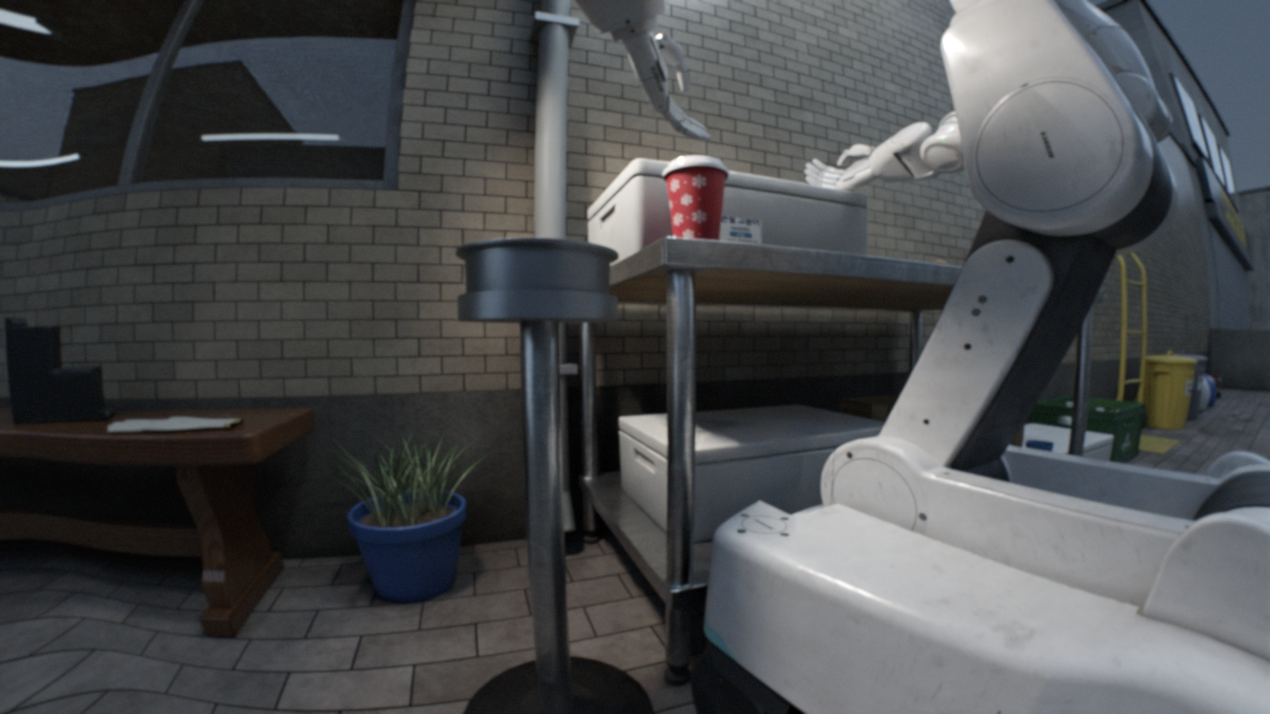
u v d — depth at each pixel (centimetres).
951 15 163.4
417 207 101.1
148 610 61.1
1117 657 17.1
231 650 58.0
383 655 64.4
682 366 57.9
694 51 122.4
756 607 38.4
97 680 38.0
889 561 35.2
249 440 63.3
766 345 134.1
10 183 257.1
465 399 106.3
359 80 260.9
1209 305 341.3
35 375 53.2
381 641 68.1
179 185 85.6
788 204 79.7
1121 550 24.8
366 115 310.2
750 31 128.4
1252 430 151.0
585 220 114.5
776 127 132.5
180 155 327.1
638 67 47.6
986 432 40.7
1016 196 32.5
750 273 64.0
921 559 35.0
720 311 128.4
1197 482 28.1
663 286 80.9
